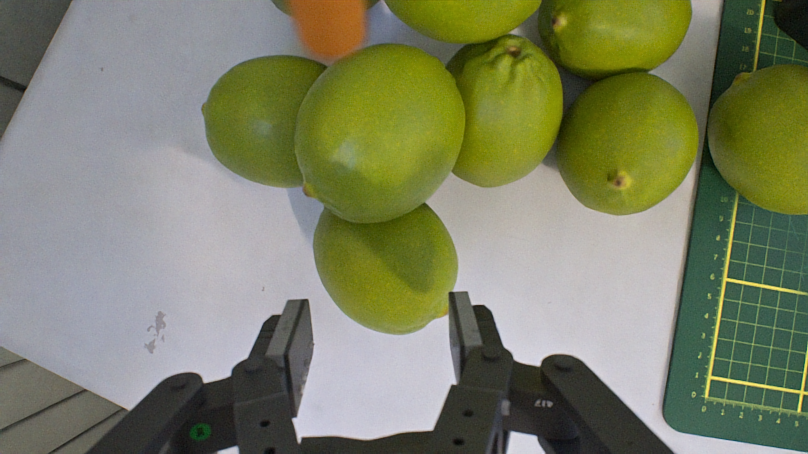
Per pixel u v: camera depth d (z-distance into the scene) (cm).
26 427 61.4
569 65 24.7
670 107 21.9
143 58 27.5
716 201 27.5
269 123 21.5
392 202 18.9
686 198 27.8
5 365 52.8
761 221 27.5
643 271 27.6
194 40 27.6
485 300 27.4
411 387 27.1
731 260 27.4
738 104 23.9
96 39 27.5
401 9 20.5
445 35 20.5
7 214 27.0
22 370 55.5
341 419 26.9
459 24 19.6
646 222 27.7
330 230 22.4
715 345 27.2
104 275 27.0
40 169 27.1
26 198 27.0
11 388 55.0
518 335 27.3
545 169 27.7
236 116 21.6
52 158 27.2
